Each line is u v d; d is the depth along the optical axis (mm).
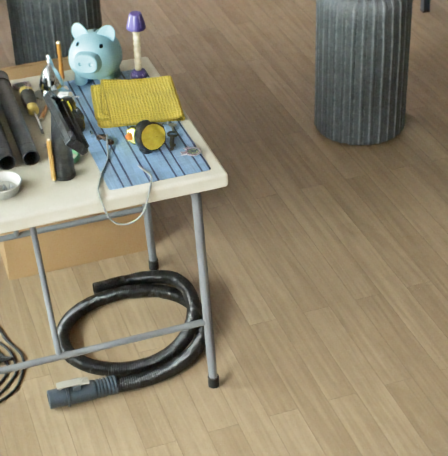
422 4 4575
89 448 2626
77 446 2632
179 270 3189
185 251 3264
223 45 4393
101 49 2703
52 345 2936
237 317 3007
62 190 2380
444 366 2821
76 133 2333
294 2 4715
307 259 3213
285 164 3645
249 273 3167
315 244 3272
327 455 2584
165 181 2397
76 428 2681
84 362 2825
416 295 3061
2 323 3017
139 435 2656
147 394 2771
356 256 3217
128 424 2687
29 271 3181
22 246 3130
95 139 2552
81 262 3222
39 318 3030
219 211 3431
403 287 3092
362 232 3315
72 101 2540
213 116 3924
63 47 3679
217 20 4589
